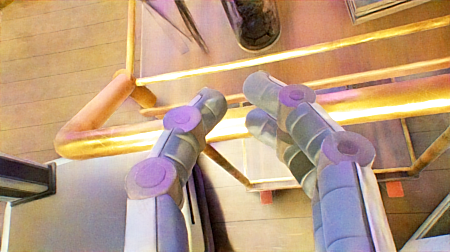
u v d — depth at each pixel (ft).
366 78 1.202
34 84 5.250
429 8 1.198
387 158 2.965
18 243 3.398
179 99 1.356
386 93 0.677
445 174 3.377
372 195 0.361
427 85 0.663
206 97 0.544
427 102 0.661
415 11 1.208
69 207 3.381
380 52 1.192
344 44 1.069
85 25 5.383
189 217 3.083
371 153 0.395
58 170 3.561
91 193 3.367
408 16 1.208
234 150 4.030
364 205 0.348
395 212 3.376
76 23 5.446
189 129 0.496
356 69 1.195
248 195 3.806
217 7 1.455
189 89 1.359
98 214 3.270
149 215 0.395
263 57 1.128
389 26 1.215
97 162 3.468
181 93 1.363
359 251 0.318
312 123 0.437
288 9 1.353
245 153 3.163
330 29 1.273
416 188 3.397
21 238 3.407
